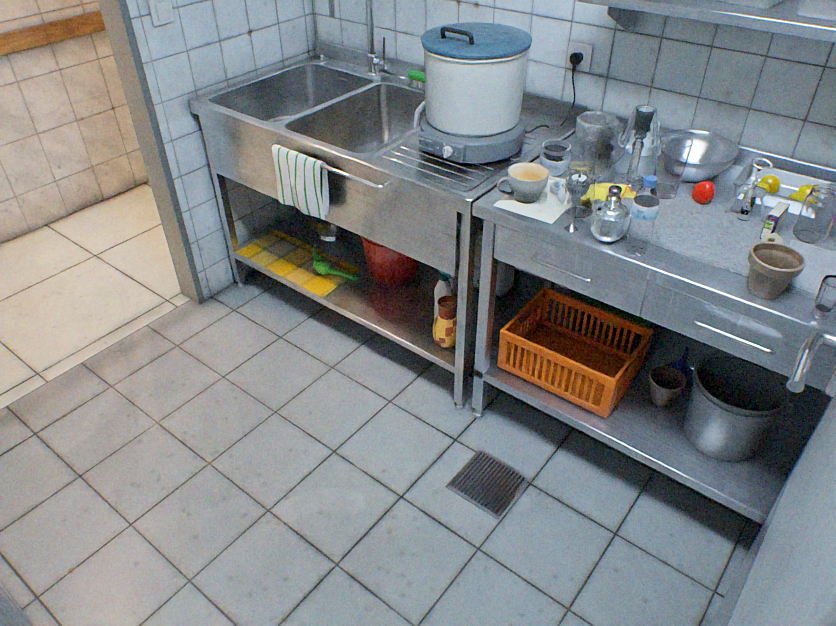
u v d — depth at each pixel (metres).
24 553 1.975
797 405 2.095
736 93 1.926
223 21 2.497
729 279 1.543
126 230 3.444
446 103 1.951
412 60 2.612
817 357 1.465
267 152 2.346
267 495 2.129
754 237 1.678
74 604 1.849
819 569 0.510
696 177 1.894
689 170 1.867
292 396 2.479
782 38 1.786
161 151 2.489
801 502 0.899
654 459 1.933
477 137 1.997
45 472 2.212
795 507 0.951
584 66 2.160
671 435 2.004
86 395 2.495
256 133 2.322
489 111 1.940
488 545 1.979
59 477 2.195
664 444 1.977
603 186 1.870
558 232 1.716
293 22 2.758
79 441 2.317
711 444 1.900
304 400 2.461
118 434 2.341
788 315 1.435
